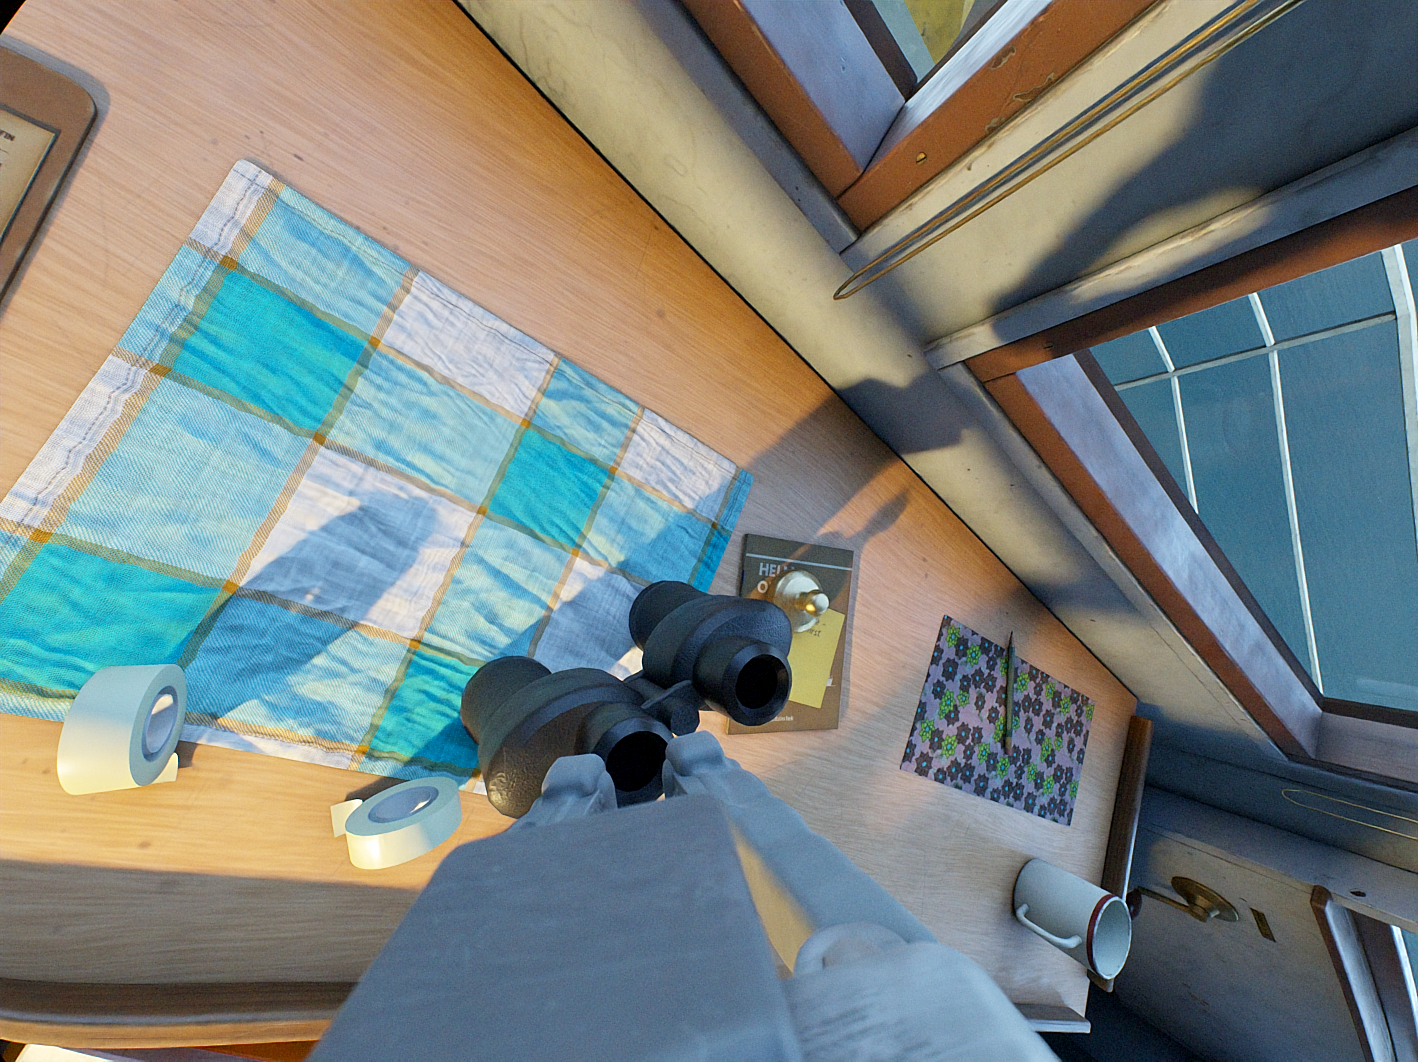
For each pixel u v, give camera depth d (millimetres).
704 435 434
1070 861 702
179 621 277
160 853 274
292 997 289
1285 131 227
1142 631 628
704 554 431
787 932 96
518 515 360
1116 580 546
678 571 419
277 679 295
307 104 308
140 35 276
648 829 55
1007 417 427
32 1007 240
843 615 499
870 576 525
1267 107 223
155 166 278
